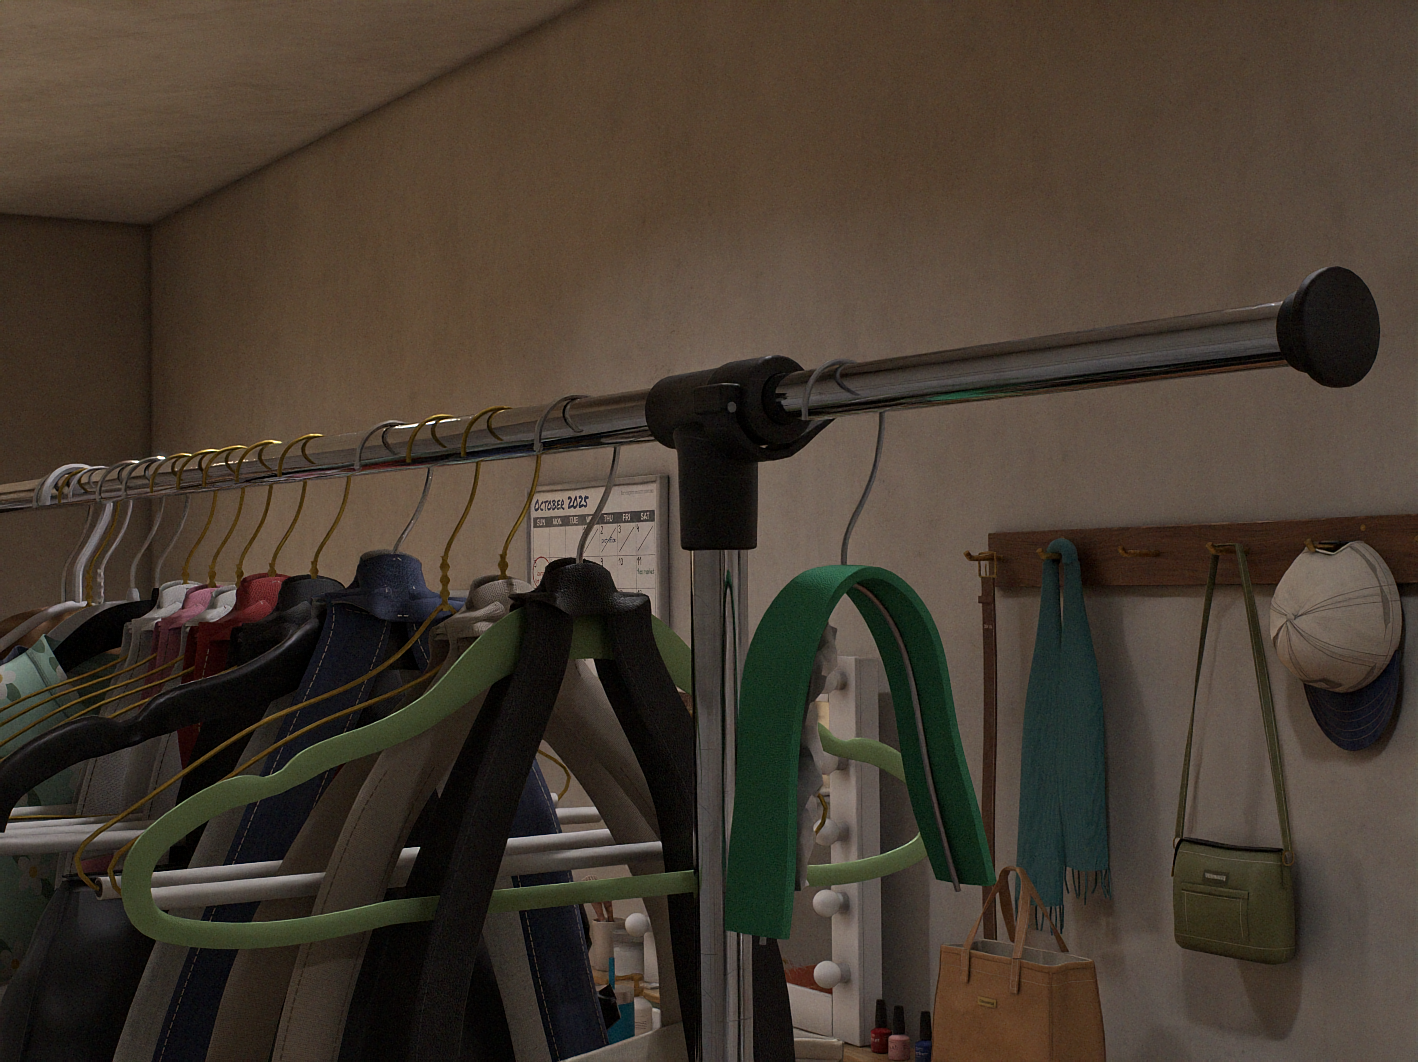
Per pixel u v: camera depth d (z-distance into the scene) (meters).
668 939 1.186
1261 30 2.923
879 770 3.674
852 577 0.852
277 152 6.139
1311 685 2.750
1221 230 2.986
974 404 3.456
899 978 3.622
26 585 7.076
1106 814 3.182
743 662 0.936
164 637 1.379
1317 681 2.723
